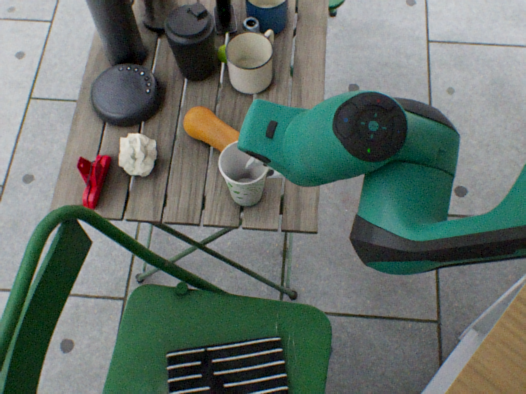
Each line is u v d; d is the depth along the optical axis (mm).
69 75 1952
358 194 1759
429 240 610
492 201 1744
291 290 1640
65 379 1549
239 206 1085
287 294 1602
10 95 1923
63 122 1877
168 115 1168
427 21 2028
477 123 1855
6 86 1938
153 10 1193
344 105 608
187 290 1171
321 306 1620
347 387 1531
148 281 1657
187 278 1153
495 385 990
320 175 691
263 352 1107
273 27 1223
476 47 1978
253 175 1091
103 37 1136
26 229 1727
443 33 2004
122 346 1127
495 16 2031
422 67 1946
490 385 991
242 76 1136
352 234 683
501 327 1030
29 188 1782
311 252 1685
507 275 1650
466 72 1936
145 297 1166
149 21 1225
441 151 659
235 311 1152
